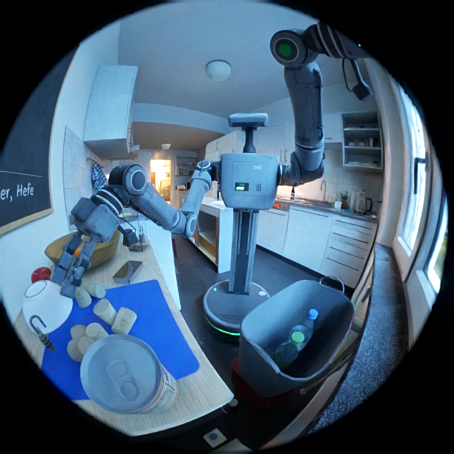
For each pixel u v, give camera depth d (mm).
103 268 361
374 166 1001
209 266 1900
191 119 2715
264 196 649
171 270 939
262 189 639
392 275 317
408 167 335
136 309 237
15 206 146
